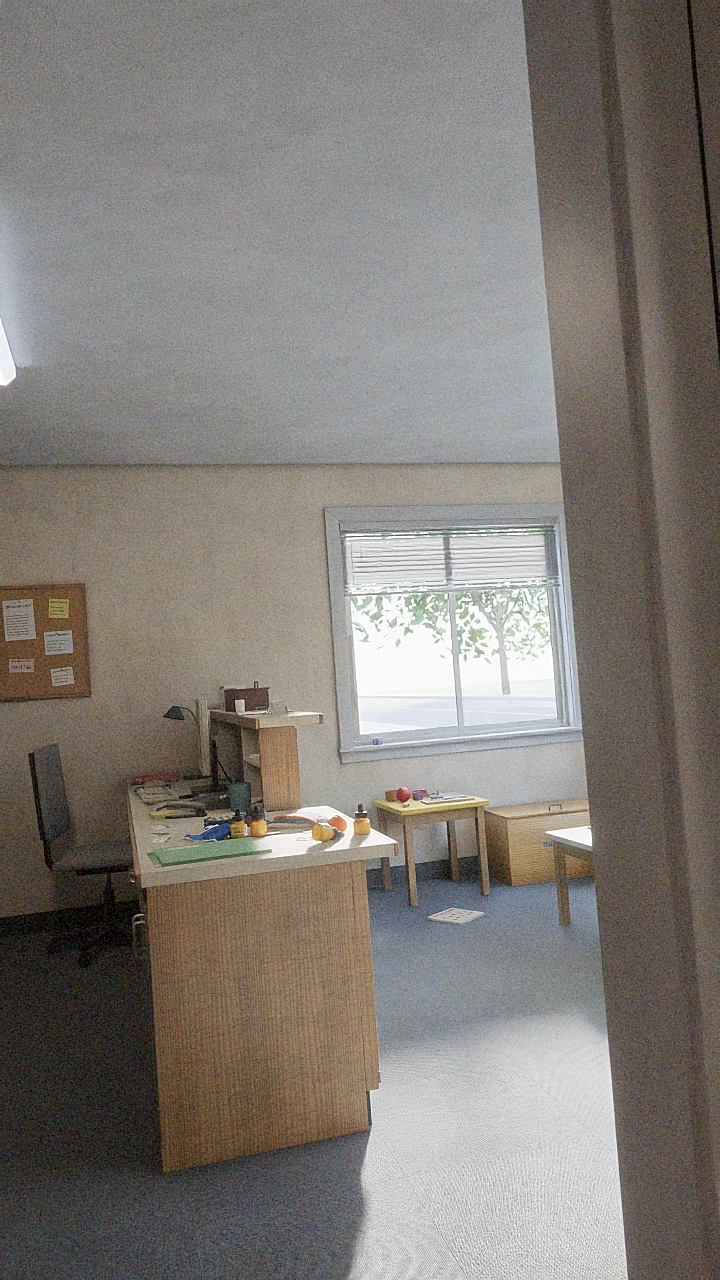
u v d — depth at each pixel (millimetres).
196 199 2312
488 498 5505
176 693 4936
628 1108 819
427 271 2821
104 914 4307
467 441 4959
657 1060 770
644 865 773
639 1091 800
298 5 1673
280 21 1710
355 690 5251
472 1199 2051
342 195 2342
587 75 792
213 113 1970
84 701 4807
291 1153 2307
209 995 2312
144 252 2571
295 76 1869
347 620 5289
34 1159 2368
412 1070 2739
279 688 5087
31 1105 2685
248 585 5081
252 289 2861
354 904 2428
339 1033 2394
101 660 4844
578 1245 1863
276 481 5164
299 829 2801
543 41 863
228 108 1957
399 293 2969
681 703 734
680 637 738
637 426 759
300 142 2099
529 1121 2383
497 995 3315
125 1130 2490
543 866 4996
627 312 764
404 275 2838
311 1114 2360
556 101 845
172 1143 2264
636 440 758
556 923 4179
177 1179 2222
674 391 752
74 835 4748
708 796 735
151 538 4957
